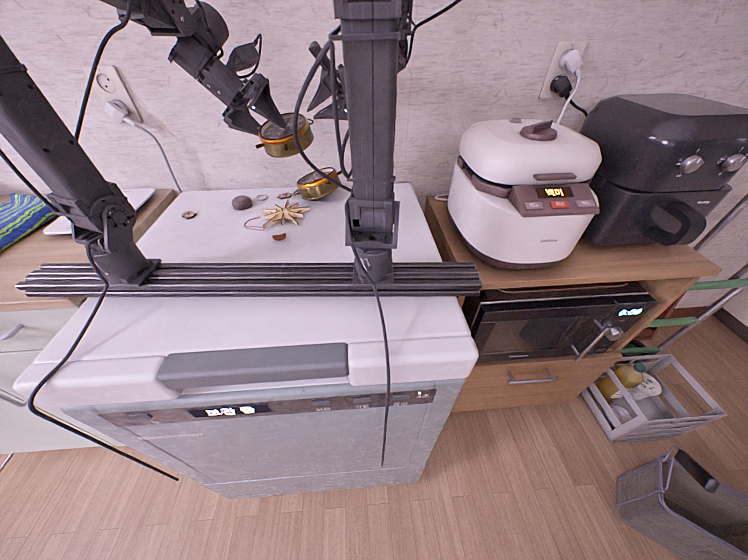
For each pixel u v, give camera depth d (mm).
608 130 631
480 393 1054
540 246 593
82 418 463
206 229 650
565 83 715
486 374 950
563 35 681
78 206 385
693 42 709
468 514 963
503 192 583
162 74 677
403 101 752
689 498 928
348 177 368
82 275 494
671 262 684
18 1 579
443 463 1072
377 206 389
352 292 486
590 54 711
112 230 420
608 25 674
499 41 680
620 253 711
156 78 681
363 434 614
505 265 642
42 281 484
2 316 552
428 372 431
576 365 952
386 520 953
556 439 1129
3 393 747
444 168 887
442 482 1029
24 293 490
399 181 906
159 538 925
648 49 712
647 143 560
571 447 1108
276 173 860
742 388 1274
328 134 795
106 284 448
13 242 653
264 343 426
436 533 929
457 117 789
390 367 412
